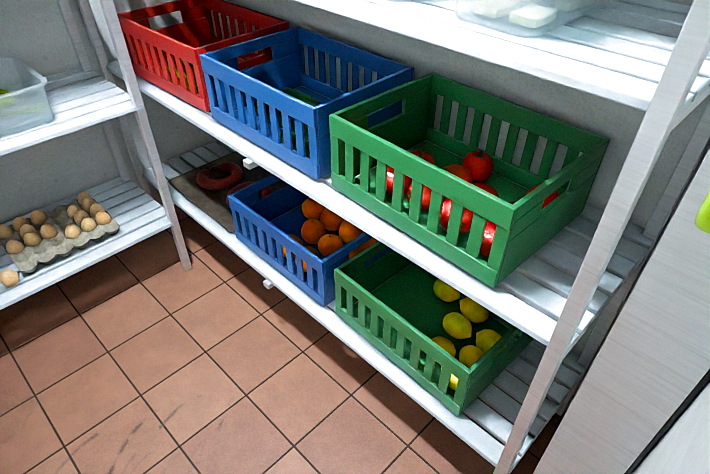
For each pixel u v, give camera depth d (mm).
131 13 1386
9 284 1327
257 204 1484
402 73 1064
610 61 551
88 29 1443
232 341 1485
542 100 968
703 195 378
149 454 1219
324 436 1258
